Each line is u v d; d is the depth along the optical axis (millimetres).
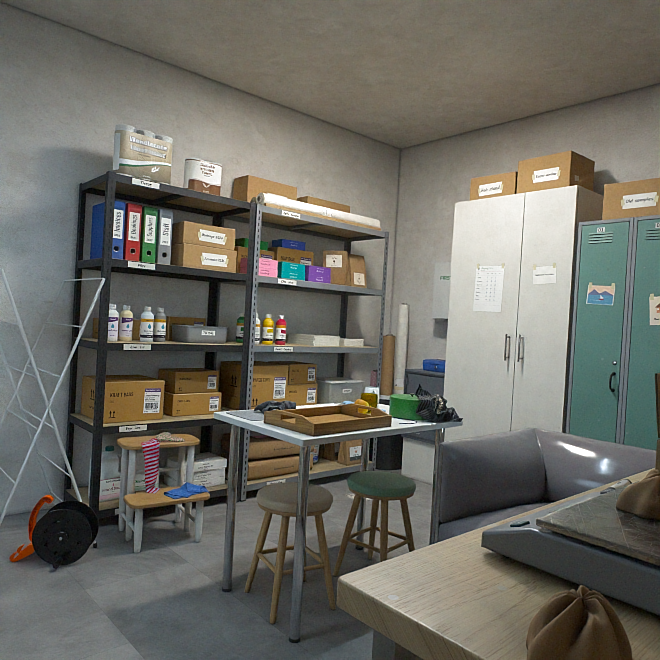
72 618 2091
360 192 4701
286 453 3818
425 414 2419
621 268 3090
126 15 3001
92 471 2925
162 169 3214
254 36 3148
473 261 3802
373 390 2743
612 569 559
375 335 4900
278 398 3787
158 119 3526
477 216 3790
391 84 3672
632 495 663
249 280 3488
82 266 3155
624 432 3053
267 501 2198
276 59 3411
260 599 2312
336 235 4531
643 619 534
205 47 3310
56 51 3123
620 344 3081
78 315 3261
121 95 3369
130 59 3394
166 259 3243
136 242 3123
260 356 4117
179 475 3097
